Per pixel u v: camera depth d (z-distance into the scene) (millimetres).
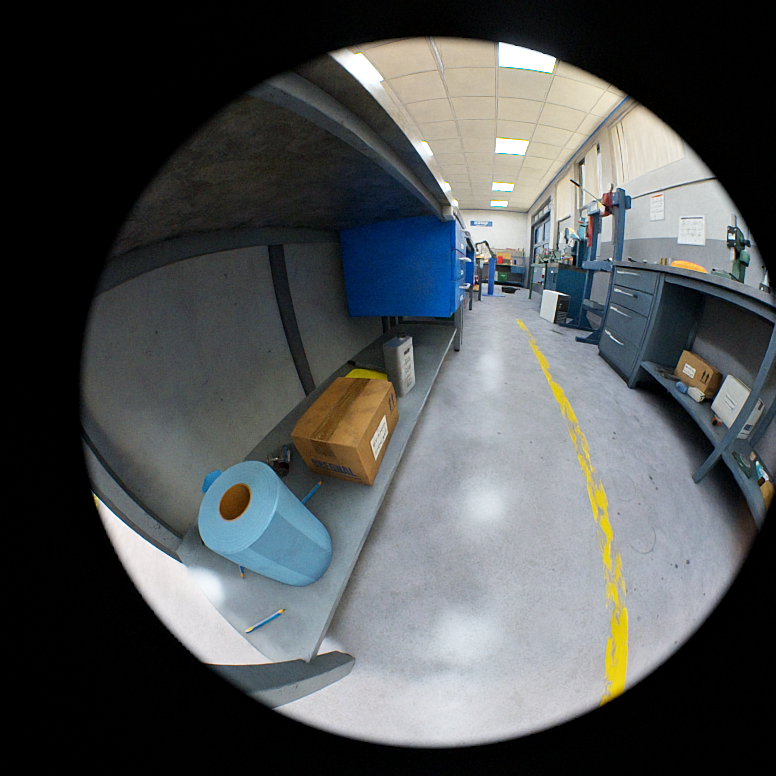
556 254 3290
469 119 1356
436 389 1131
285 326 664
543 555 421
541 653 196
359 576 394
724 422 400
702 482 406
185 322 292
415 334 1341
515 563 417
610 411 915
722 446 309
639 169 667
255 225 354
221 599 145
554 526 488
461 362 1407
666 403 931
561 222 3294
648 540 347
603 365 1404
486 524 525
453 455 753
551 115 883
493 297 4204
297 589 227
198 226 184
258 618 151
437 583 390
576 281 2429
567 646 191
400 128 139
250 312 508
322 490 423
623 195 889
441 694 138
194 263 263
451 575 407
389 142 171
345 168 229
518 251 6745
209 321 368
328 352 971
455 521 539
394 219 677
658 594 189
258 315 543
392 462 503
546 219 4243
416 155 218
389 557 447
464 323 2262
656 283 728
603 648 145
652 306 807
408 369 736
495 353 1539
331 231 698
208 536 130
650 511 426
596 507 507
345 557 300
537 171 2645
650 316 841
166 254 152
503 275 7146
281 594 209
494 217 6278
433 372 893
